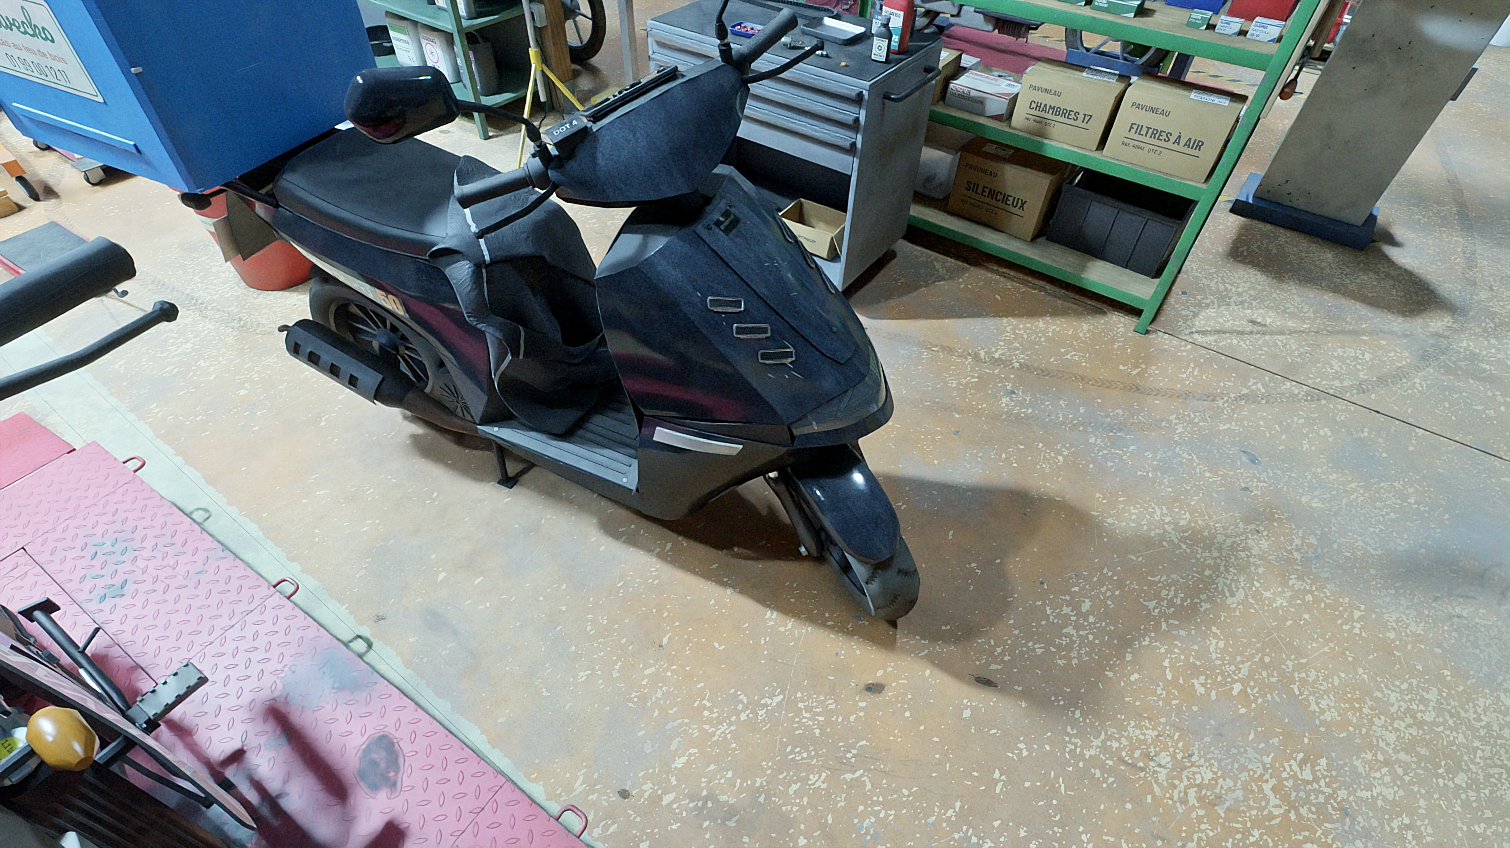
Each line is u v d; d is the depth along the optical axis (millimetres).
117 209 2952
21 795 538
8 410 2162
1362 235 2873
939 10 3890
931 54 2192
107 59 1241
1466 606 1790
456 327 1521
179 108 1324
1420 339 2516
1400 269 2815
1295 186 2961
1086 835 1421
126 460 1812
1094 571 1841
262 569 1802
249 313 2501
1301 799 1474
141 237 2814
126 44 1223
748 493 1995
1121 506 1986
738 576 1812
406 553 1841
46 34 1262
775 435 1299
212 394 2224
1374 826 1442
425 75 989
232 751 1310
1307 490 2037
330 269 1542
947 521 1941
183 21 1282
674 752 1516
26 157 3240
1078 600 1782
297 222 1498
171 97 1306
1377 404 2286
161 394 2220
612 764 1497
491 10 3267
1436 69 2525
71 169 3172
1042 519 1951
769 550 1867
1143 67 3557
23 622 1477
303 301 2553
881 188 2333
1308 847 1414
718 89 1180
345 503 1947
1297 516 1973
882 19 1977
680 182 1162
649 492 1520
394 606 1738
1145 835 1423
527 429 1685
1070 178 2544
